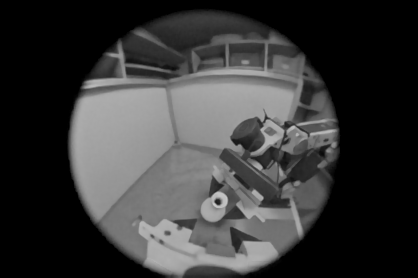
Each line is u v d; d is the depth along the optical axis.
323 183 0.408
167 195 0.393
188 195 0.400
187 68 1.141
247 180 0.116
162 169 0.565
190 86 0.542
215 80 0.465
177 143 0.783
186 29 0.528
